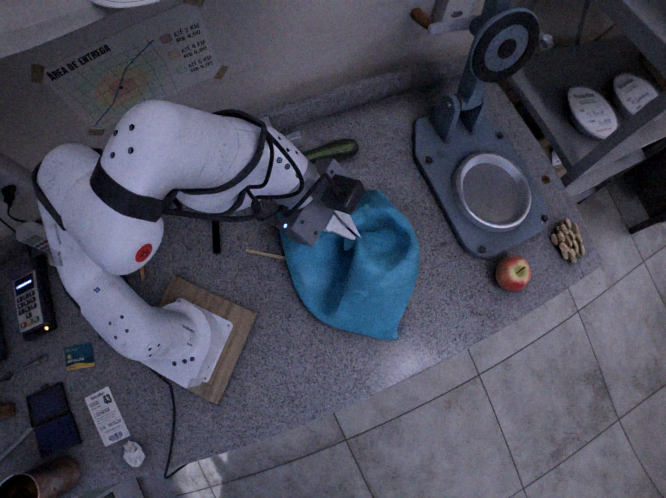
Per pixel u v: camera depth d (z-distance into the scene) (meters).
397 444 1.454
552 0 0.782
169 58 0.581
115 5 0.242
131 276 0.726
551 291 0.729
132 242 0.287
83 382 0.660
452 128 0.748
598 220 1.750
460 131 0.805
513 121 0.846
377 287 0.613
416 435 1.464
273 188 0.494
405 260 0.622
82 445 0.622
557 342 1.571
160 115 0.258
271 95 0.816
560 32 0.943
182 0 0.480
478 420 1.479
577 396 1.495
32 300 0.660
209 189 0.373
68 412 0.628
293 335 0.701
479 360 1.553
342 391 0.674
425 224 0.765
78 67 0.491
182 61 0.603
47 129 0.569
